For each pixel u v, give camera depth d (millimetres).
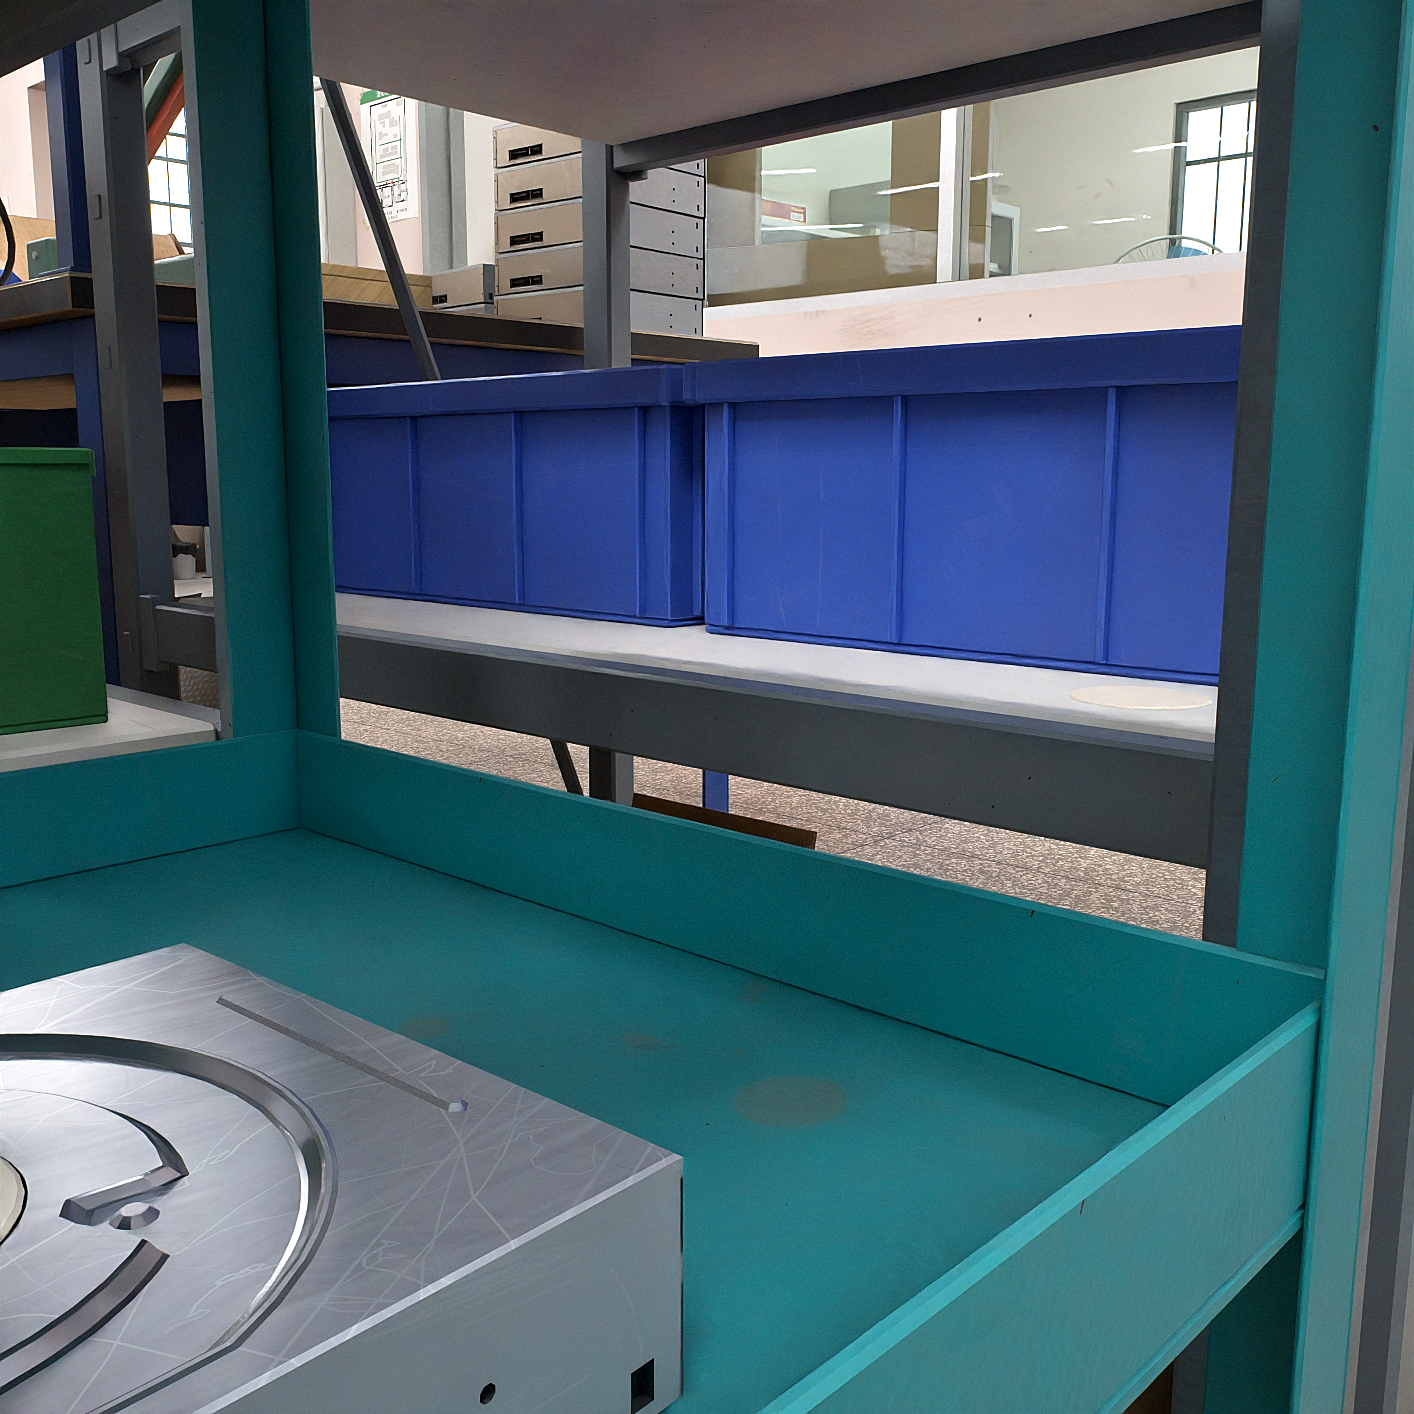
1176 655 610
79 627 609
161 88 1322
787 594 751
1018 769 517
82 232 1002
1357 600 250
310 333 518
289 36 504
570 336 1331
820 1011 370
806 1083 327
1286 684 288
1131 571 619
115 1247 183
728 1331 233
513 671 713
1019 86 983
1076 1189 200
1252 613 369
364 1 868
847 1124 306
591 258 1287
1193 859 475
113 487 991
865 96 1068
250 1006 263
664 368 783
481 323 1254
